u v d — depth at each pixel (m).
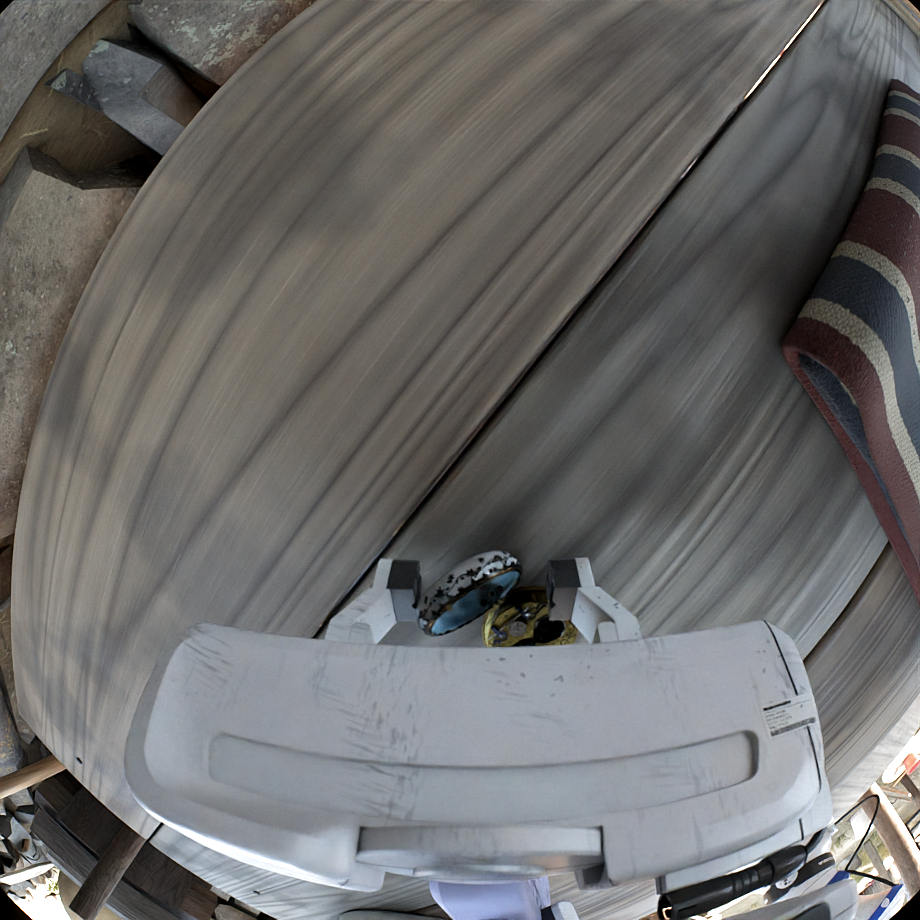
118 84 0.135
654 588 0.181
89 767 0.252
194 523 0.192
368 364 0.176
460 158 0.161
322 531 0.187
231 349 0.178
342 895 0.244
